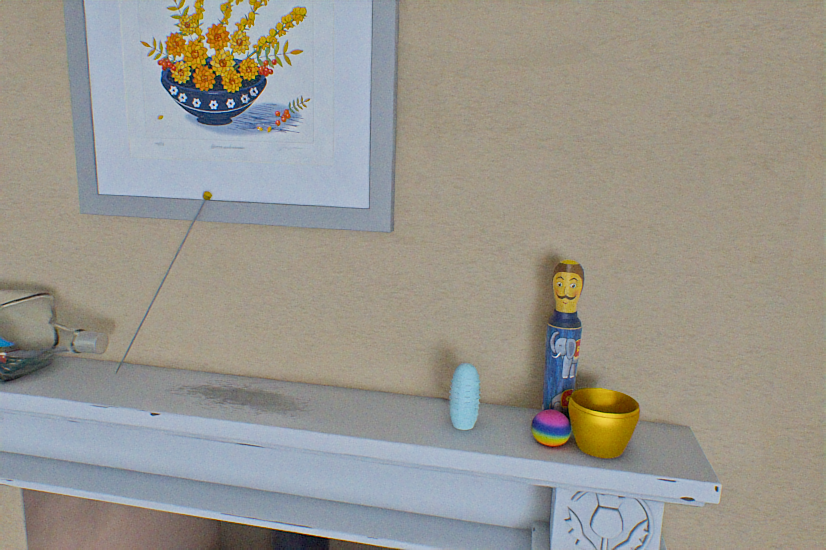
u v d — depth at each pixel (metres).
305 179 0.940
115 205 1.006
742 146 0.825
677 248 0.864
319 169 0.932
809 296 0.924
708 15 0.805
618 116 0.849
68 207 1.052
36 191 1.059
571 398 0.813
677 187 0.850
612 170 0.863
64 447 1.083
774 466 0.979
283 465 0.999
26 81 1.025
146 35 0.947
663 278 0.876
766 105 0.810
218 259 1.012
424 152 0.912
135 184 1.001
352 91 0.898
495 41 0.864
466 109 0.889
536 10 0.846
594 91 0.850
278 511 0.958
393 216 0.931
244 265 1.005
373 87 0.883
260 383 1.009
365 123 0.904
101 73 0.974
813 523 0.982
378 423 0.876
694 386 0.894
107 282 1.063
